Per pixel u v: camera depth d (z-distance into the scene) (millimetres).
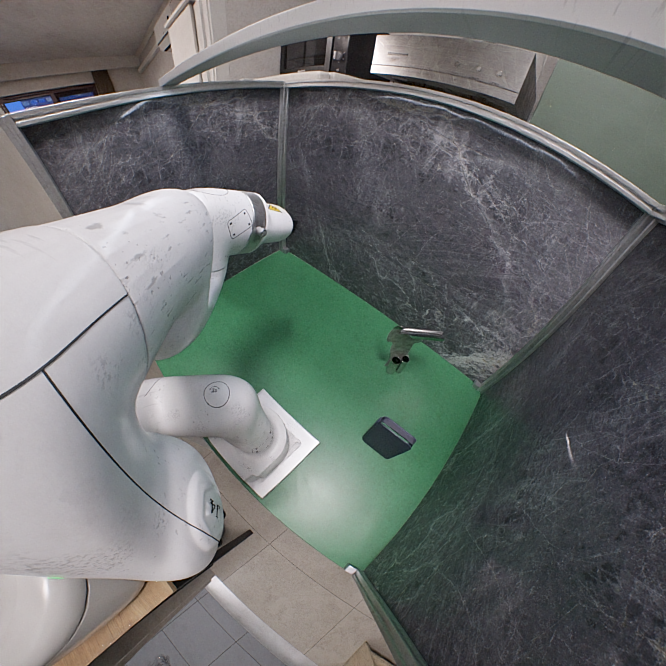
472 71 290
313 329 672
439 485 429
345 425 532
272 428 400
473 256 434
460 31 57
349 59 439
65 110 124
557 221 263
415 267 556
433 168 365
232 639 517
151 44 1177
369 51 442
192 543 61
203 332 620
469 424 542
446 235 448
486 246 399
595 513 89
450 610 125
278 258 833
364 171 466
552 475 165
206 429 235
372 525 404
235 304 690
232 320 656
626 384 127
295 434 493
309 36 96
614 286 202
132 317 55
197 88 247
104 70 1340
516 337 461
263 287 742
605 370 168
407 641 114
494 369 558
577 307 299
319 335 663
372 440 471
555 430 211
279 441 411
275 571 804
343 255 694
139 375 62
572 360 254
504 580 113
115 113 184
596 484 105
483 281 451
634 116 167
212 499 87
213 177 459
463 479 359
